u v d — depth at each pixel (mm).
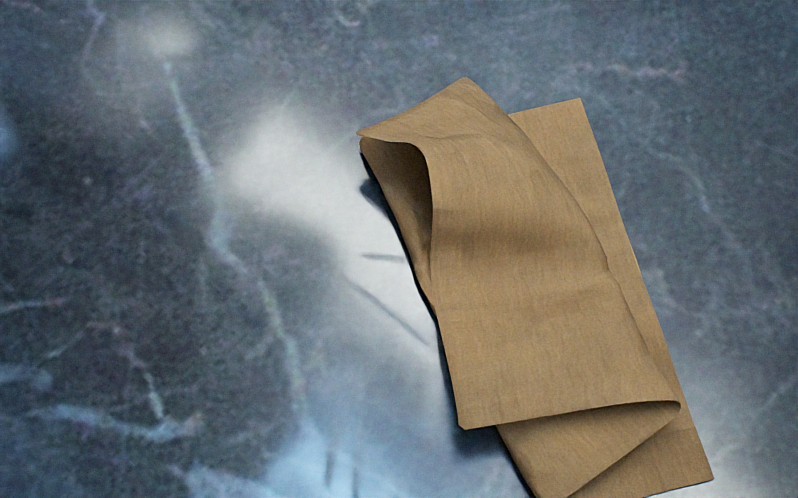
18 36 842
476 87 819
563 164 815
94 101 829
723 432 765
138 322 785
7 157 817
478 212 767
